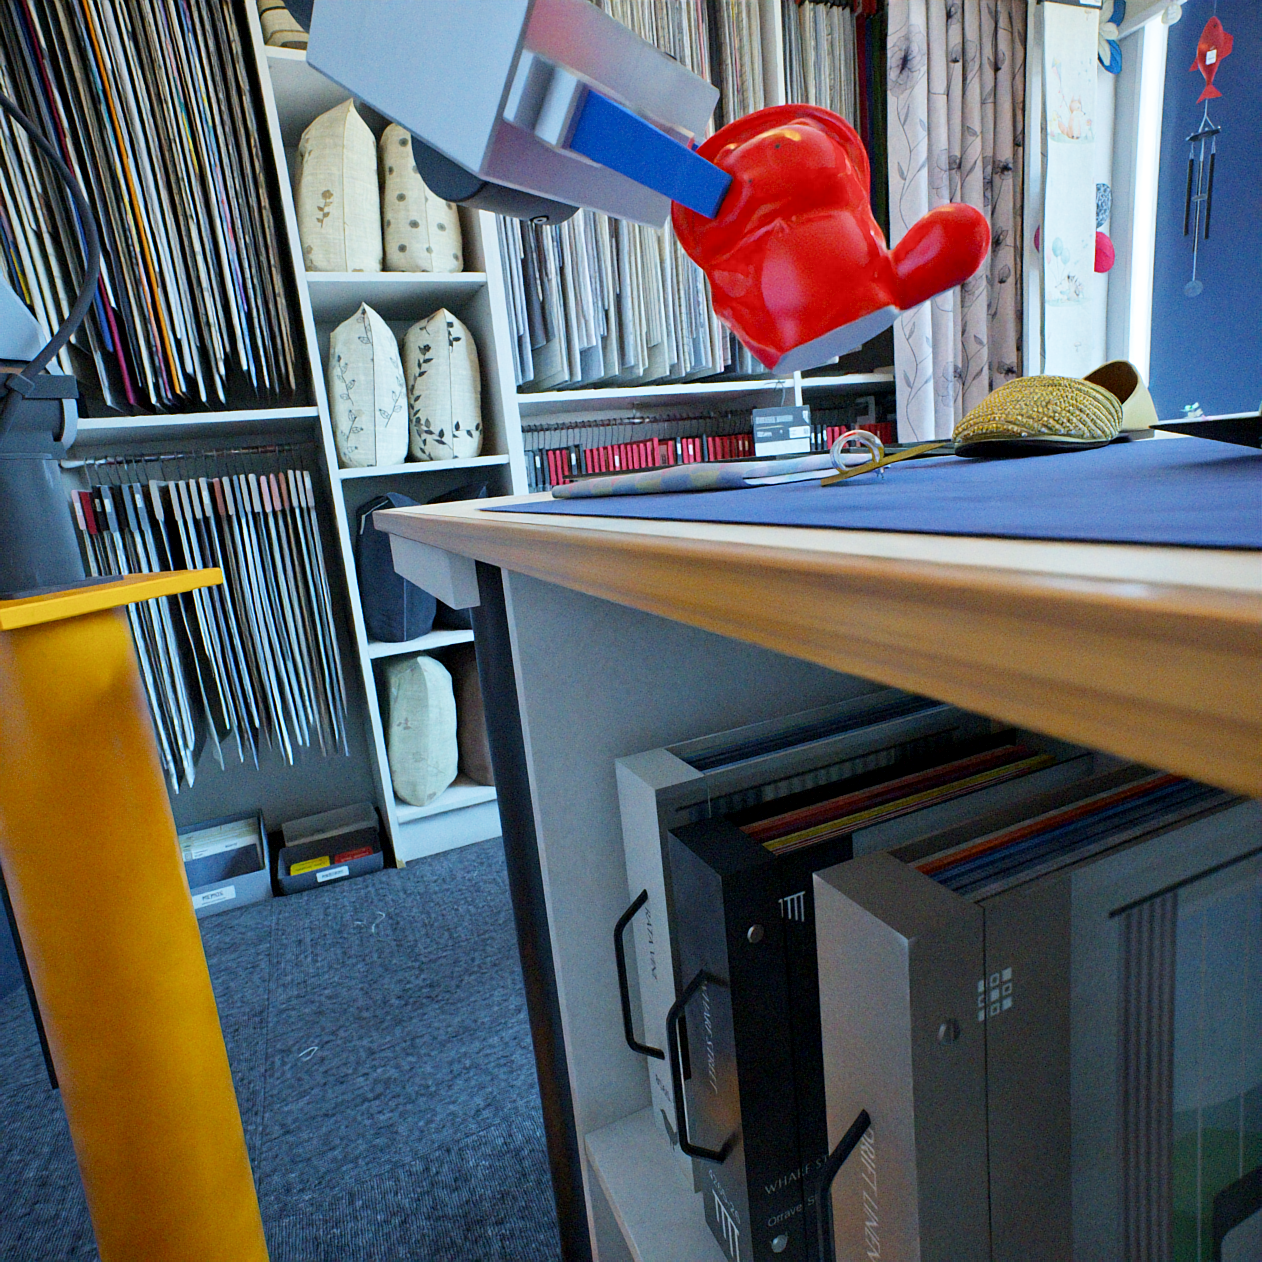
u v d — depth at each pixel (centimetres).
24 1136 123.6
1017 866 29.9
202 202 163.5
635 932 50.6
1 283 50.3
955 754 49.3
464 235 197.1
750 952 38.1
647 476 47.1
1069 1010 29.0
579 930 51.5
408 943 163.5
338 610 223.9
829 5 216.2
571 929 51.2
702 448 219.1
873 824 40.3
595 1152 52.3
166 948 56.9
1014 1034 27.9
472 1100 120.3
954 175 218.4
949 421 225.9
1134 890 29.5
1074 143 202.9
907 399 227.0
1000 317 232.6
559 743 49.0
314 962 160.0
